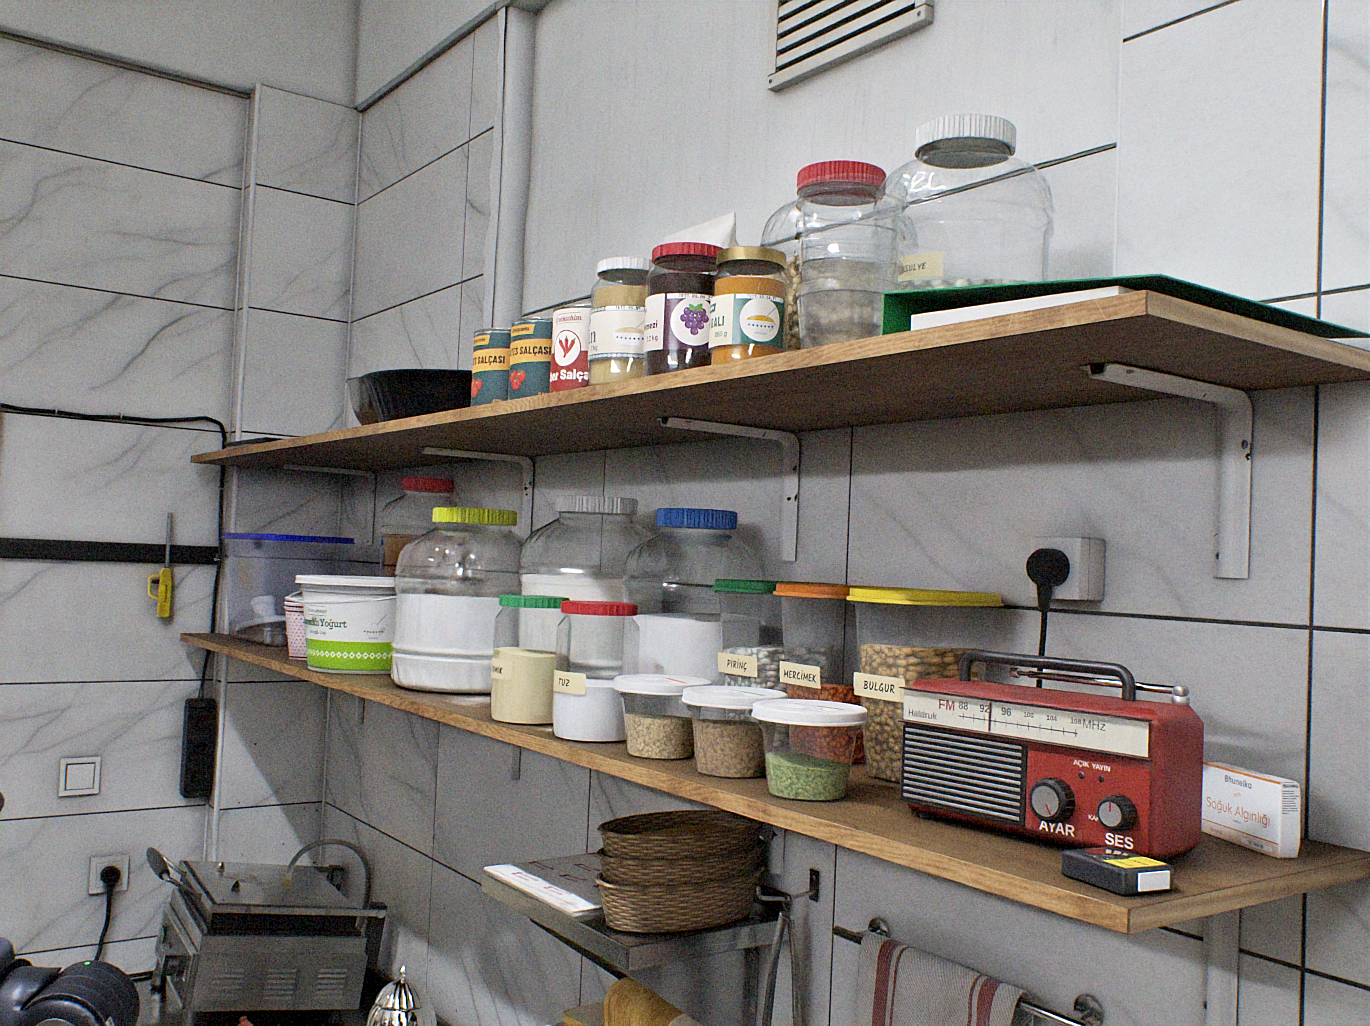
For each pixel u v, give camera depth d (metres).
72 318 2.790
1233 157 1.178
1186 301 0.869
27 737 2.732
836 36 1.716
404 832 2.648
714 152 1.966
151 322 2.889
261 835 2.962
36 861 2.741
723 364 1.226
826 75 1.754
